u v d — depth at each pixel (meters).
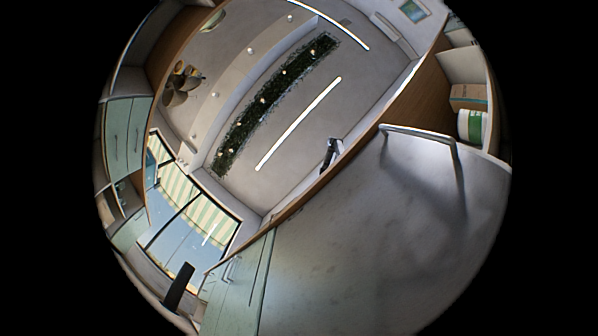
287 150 2.495
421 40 1.060
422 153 0.191
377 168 0.293
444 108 0.374
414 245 0.105
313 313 0.111
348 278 0.144
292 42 1.805
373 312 0.062
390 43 1.765
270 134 2.408
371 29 1.690
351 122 2.345
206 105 1.787
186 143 1.905
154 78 0.308
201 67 1.925
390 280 0.092
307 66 1.562
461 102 0.200
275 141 2.446
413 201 0.156
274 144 2.462
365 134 0.426
